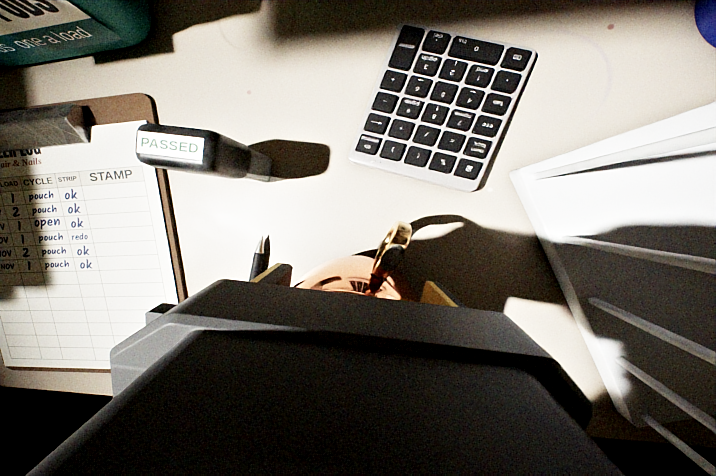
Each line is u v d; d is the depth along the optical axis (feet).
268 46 0.673
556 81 0.605
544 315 0.679
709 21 0.537
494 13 0.602
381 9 0.629
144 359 0.198
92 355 0.853
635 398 0.621
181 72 0.710
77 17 0.579
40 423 4.760
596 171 0.569
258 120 0.702
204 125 0.722
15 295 0.858
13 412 4.216
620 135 0.555
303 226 0.726
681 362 0.598
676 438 0.555
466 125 0.605
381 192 0.688
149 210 0.757
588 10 0.579
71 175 0.772
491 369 0.186
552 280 0.665
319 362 0.171
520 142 0.632
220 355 0.166
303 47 0.663
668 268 0.576
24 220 0.814
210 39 0.689
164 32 0.701
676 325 0.589
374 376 0.165
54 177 0.780
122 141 0.738
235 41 0.681
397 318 0.228
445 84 0.604
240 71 0.690
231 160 0.519
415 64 0.622
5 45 0.647
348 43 0.649
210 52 0.693
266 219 0.737
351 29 0.644
